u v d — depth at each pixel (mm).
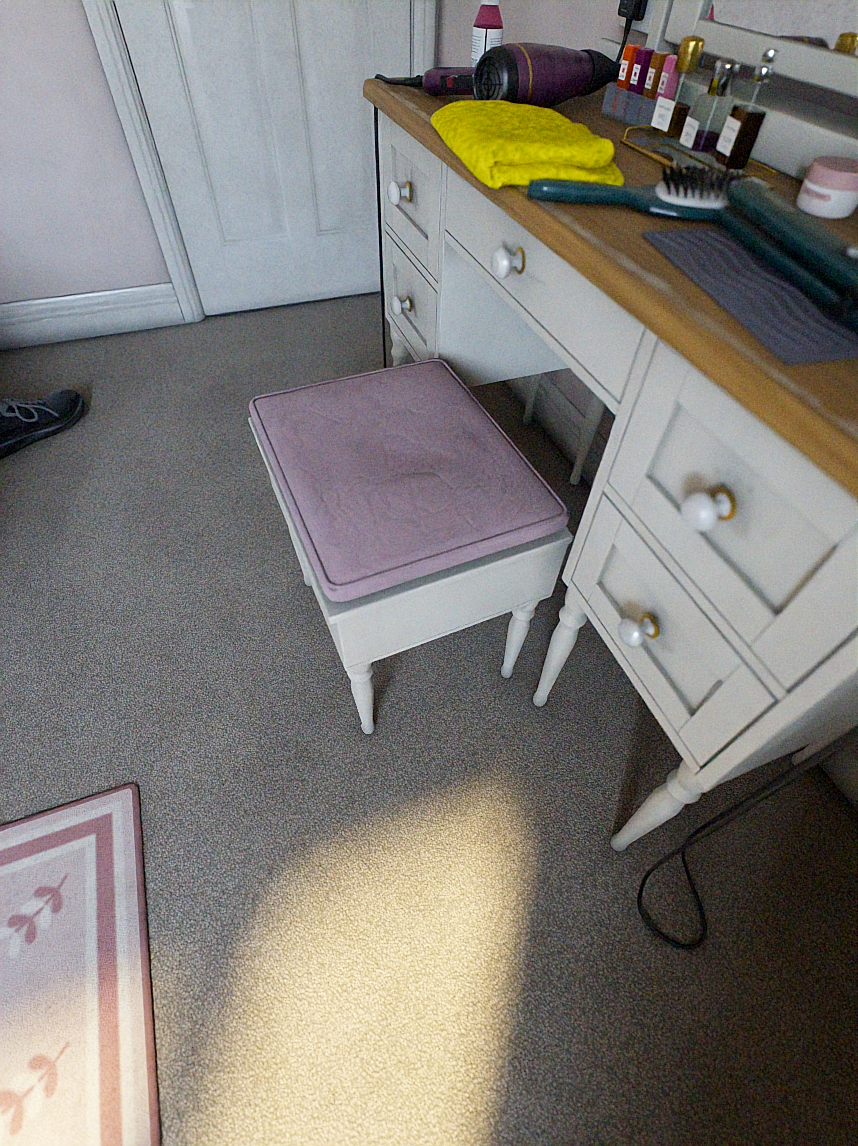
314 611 1175
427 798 942
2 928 803
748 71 808
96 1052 723
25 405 1441
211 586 1207
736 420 439
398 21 1547
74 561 1238
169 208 1661
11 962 779
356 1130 689
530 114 694
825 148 630
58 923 809
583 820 928
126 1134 677
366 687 864
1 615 1143
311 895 847
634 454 566
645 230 554
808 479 395
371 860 879
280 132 1632
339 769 968
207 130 1574
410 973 790
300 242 1866
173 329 1879
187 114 1529
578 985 787
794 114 665
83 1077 707
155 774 952
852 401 374
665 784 709
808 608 423
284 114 1605
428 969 793
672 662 612
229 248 1803
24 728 996
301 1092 709
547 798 948
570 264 549
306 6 1463
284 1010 760
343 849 888
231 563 1249
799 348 408
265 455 848
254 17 1442
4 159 1463
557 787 960
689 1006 777
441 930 824
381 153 1000
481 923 831
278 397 870
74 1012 747
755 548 465
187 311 1880
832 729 620
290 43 1500
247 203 1734
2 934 799
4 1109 687
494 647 1133
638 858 894
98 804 914
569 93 828
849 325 424
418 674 1089
